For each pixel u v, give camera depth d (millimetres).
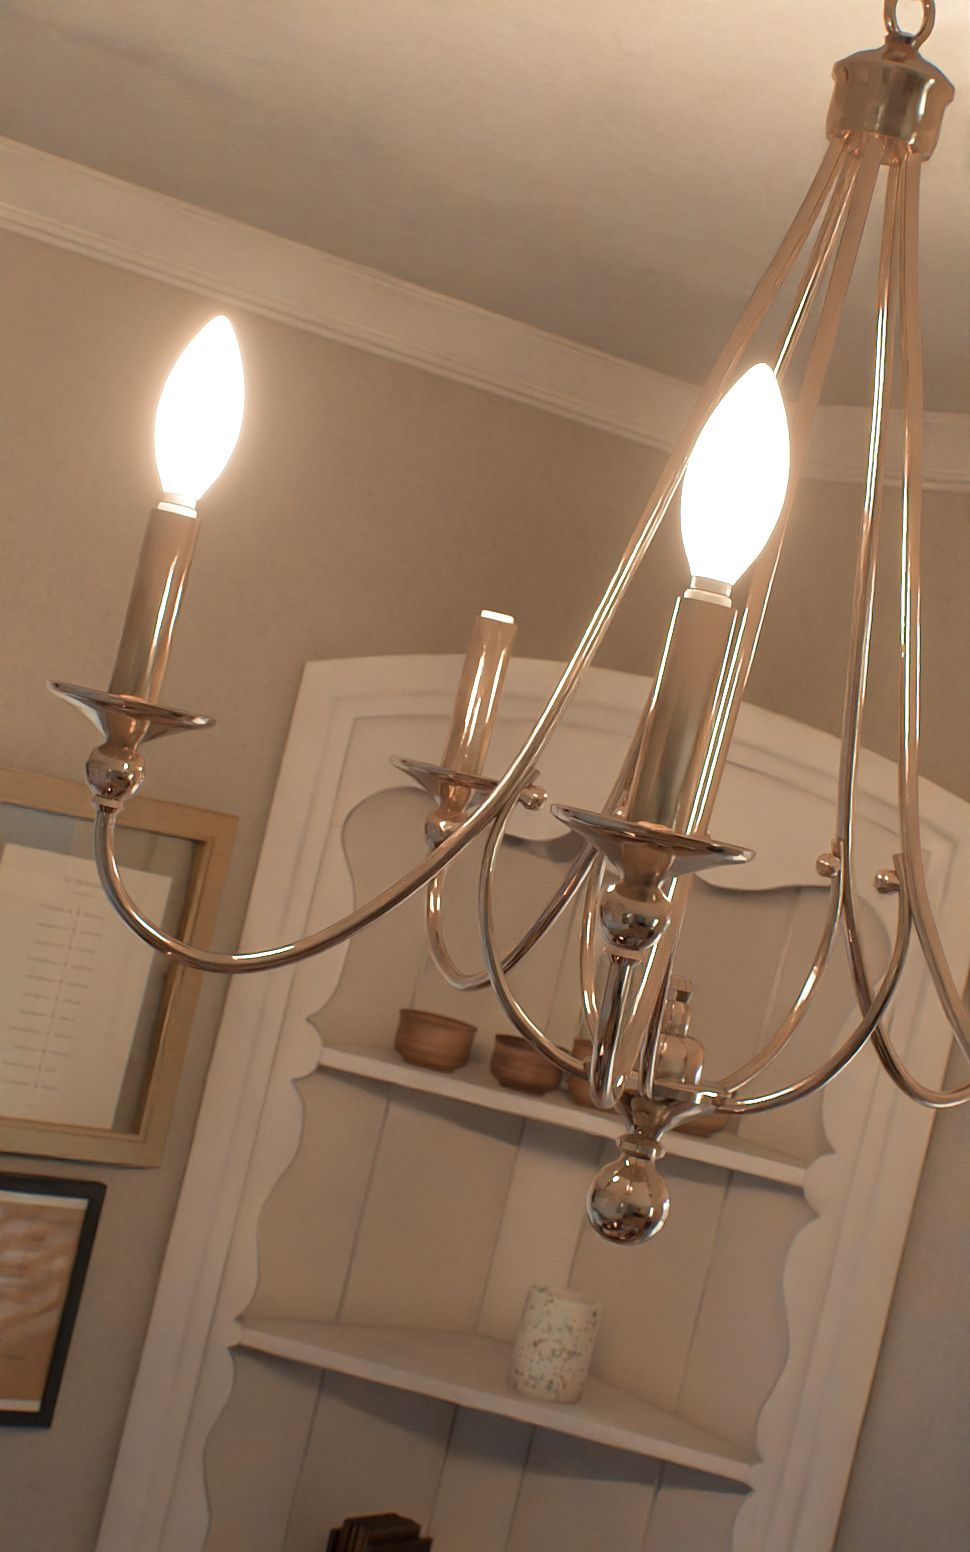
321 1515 3429
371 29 2084
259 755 3245
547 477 3434
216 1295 3243
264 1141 3253
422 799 3370
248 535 3196
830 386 3226
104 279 3046
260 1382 3348
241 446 3175
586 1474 3431
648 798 1020
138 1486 3238
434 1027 3255
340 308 3195
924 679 3268
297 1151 3249
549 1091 3262
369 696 3238
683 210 2460
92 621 3094
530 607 3446
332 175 2673
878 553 3360
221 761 3216
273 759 3257
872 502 1321
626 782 1363
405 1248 3448
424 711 3232
